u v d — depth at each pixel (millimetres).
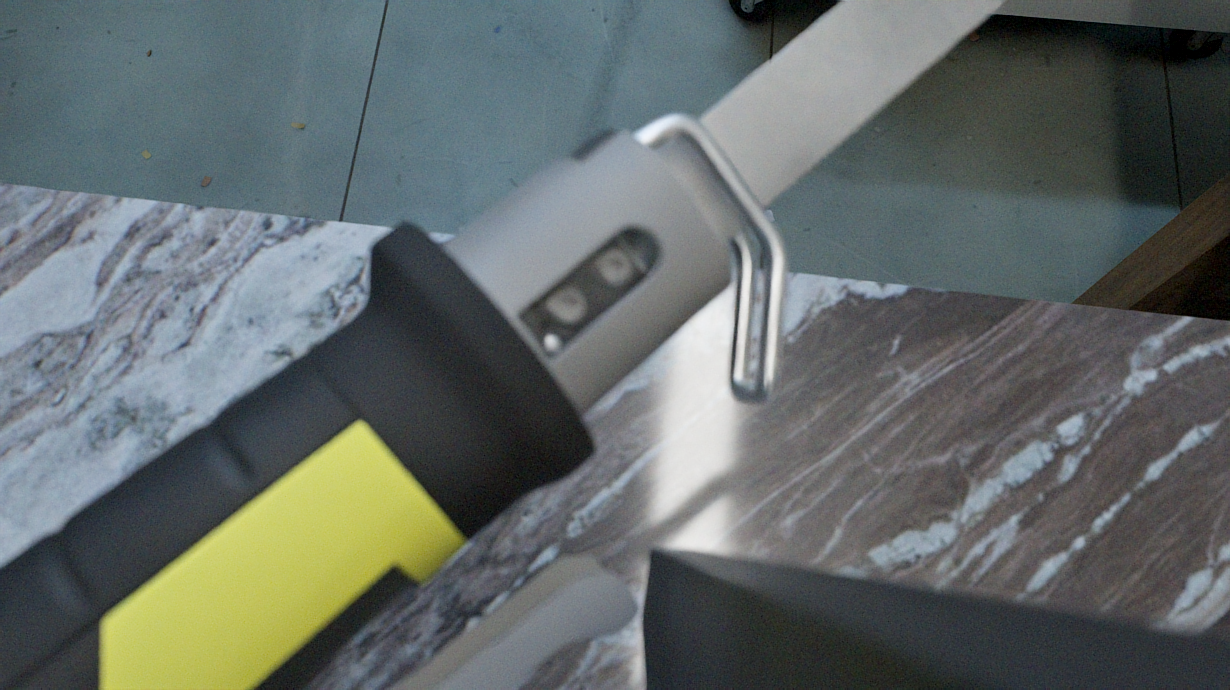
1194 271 970
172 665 89
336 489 94
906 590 61
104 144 1314
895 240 1283
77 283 320
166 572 90
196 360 311
